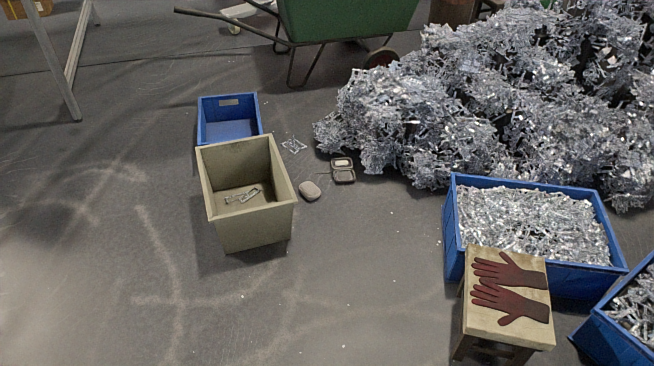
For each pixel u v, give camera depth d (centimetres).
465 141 192.5
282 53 293.2
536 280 136.4
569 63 205.1
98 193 196.8
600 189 205.9
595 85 218.1
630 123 207.8
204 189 165.4
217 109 230.3
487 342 150.5
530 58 215.6
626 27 196.3
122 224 184.2
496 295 132.3
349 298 161.8
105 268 168.2
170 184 202.1
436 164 190.3
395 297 162.6
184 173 207.7
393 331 152.8
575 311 159.7
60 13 334.6
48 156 214.1
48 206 190.4
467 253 146.3
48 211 188.3
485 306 129.7
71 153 216.1
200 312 156.1
